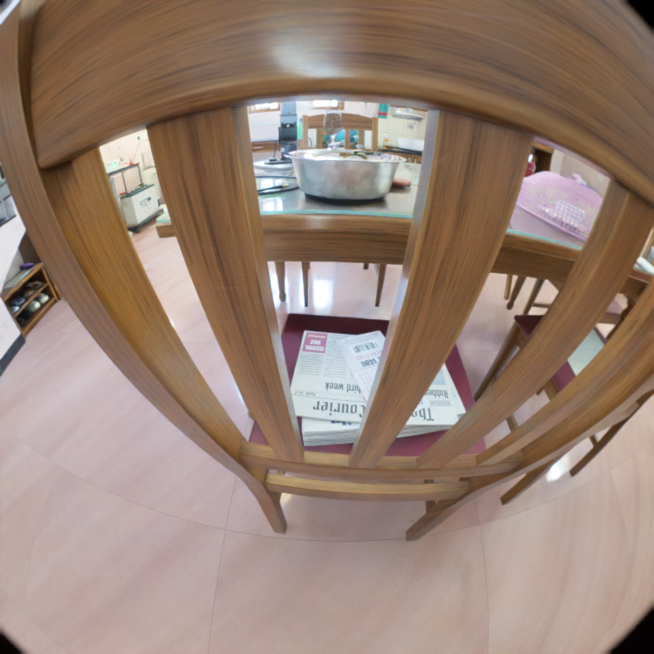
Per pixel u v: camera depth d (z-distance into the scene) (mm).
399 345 110
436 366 117
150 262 2005
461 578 466
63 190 65
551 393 530
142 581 434
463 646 269
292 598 472
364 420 177
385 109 2439
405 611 417
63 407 887
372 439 195
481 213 64
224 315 109
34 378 986
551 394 529
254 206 81
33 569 263
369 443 203
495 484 313
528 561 437
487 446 813
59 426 805
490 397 144
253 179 76
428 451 239
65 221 70
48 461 661
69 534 466
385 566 541
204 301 104
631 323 83
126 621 294
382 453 221
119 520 579
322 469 280
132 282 117
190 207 74
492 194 59
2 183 1001
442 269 80
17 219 1019
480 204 62
